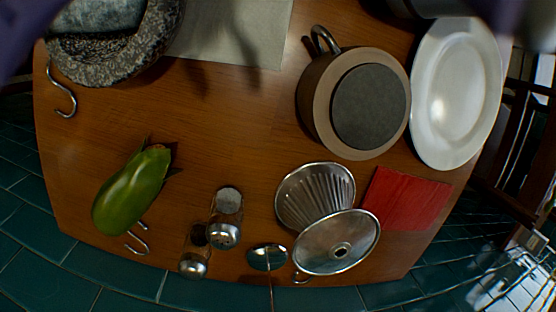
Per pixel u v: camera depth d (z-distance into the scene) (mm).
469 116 250
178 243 287
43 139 206
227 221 193
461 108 243
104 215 177
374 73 157
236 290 323
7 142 379
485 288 364
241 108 227
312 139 248
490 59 212
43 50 166
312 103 171
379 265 362
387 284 393
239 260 310
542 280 342
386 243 337
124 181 184
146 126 222
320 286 363
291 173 256
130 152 230
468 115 249
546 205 538
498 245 602
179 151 237
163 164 203
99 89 199
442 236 630
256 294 325
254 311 291
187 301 273
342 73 162
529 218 313
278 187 262
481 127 253
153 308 238
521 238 532
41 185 337
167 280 297
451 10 121
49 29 93
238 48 203
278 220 286
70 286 197
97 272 247
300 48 210
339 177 250
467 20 188
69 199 245
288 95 227
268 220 284
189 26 190
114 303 215
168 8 119
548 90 275
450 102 238
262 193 267
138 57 131
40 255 207
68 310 164
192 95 216
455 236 642
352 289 372
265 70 215
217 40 198
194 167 246
